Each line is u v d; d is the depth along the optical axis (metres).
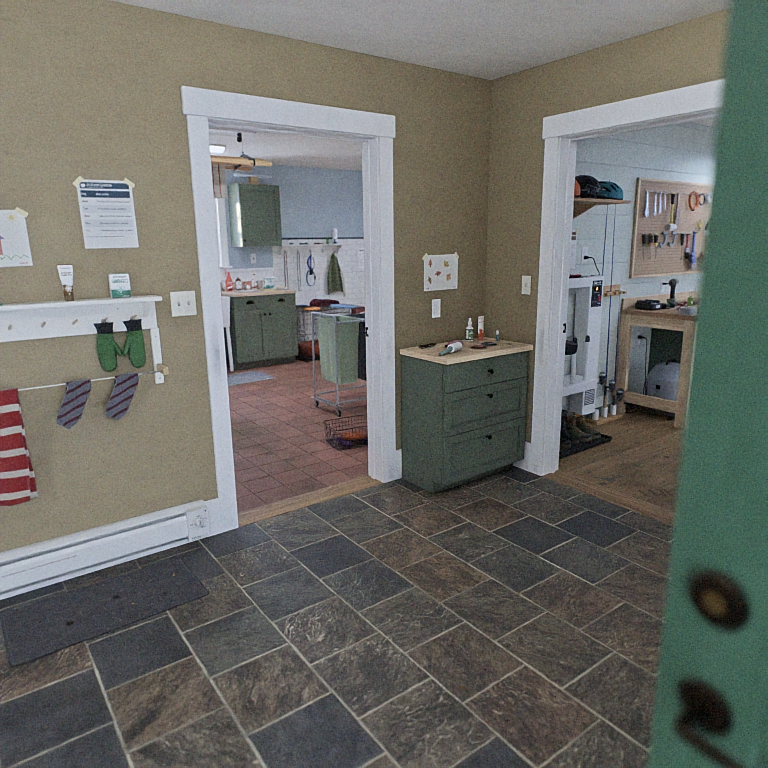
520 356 3.644
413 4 2.480
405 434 3.672
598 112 3.095
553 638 2.240
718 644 0.663
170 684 2.031
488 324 3.982
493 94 3.665
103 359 2.571
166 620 2.379
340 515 3.274
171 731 1.839
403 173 3.397
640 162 4.737
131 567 2.775
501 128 3.653
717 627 0.649
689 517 0.673
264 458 4.156
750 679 0.636
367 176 3.349
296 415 5.184
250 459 4.140
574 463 3.989
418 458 3.600
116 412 2.569
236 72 2.744
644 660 2.118
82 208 2.469
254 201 7.040
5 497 2.365
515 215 3.664
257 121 2.820
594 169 4.411
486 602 2.469
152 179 2.610
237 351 6.930
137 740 1.804
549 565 2.747
